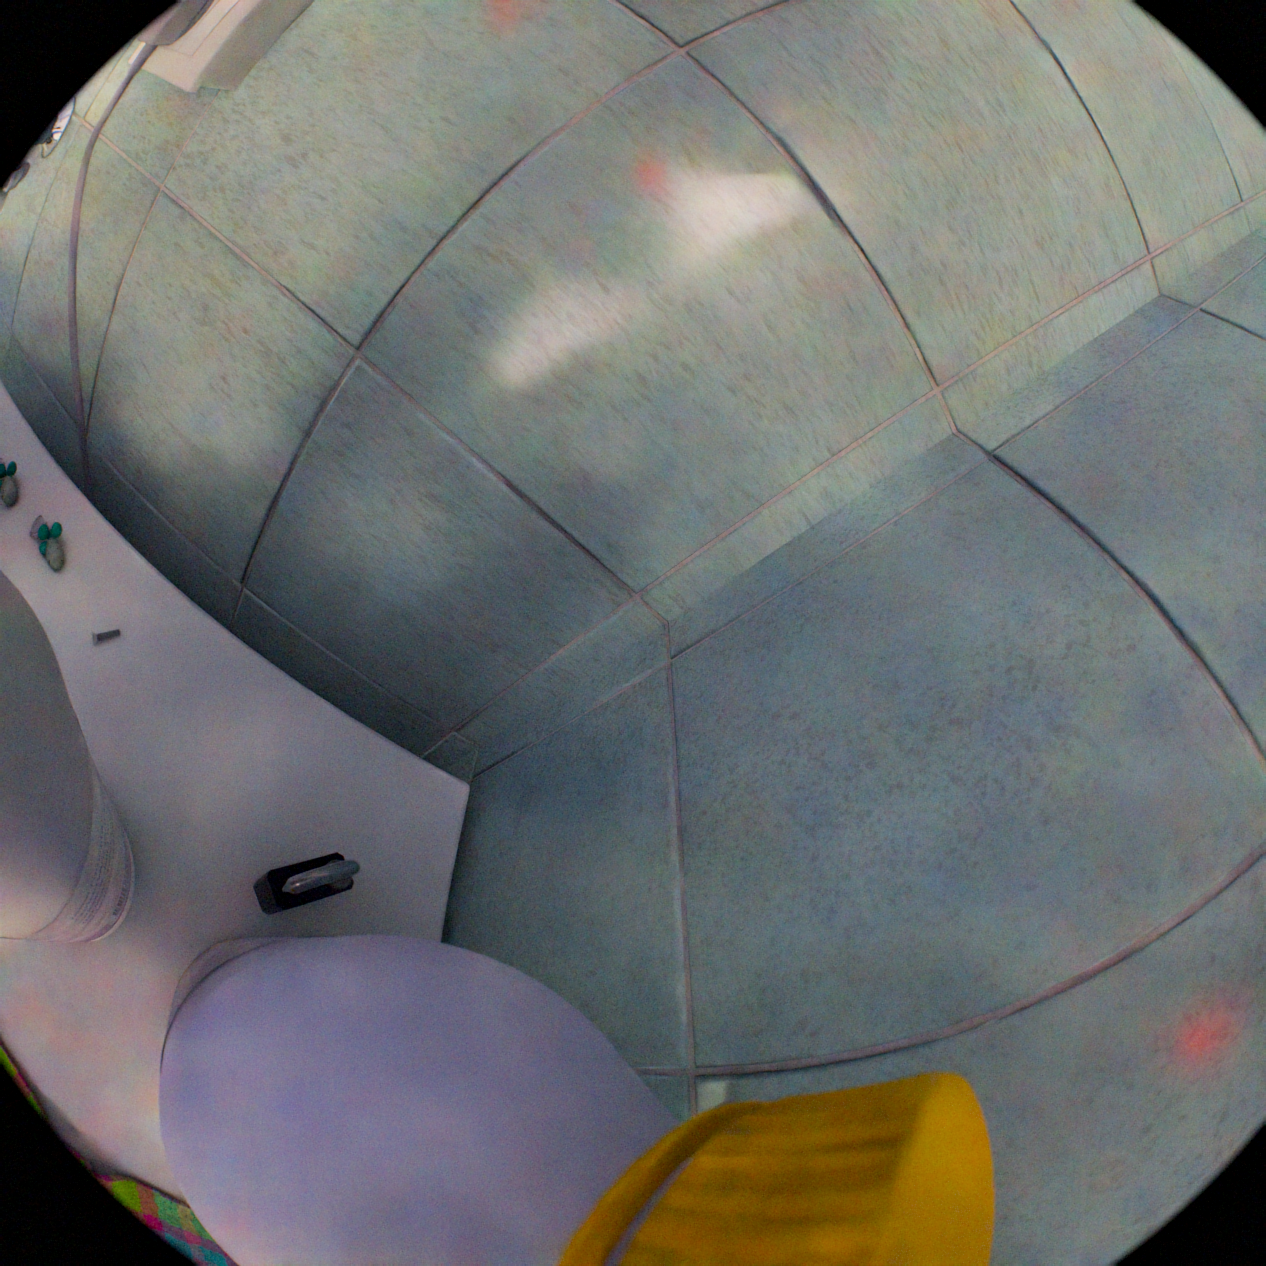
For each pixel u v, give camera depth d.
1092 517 0.131
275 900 0.134
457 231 0.148
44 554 0.105
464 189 0.135
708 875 0.169
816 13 0.072
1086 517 0.133
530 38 0.085
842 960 0.116
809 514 0.247
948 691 0.146
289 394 0.185
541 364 0.192
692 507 0.244
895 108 0.104
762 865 0.157
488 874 0.263
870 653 0.180
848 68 0.093
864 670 0.177
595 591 0.278
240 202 0.107
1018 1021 0.070
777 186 0.140
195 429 0.184
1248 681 0.062
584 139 0.125
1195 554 0.091
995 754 0.122
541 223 0.150
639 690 0.272
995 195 0.124
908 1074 0.079
